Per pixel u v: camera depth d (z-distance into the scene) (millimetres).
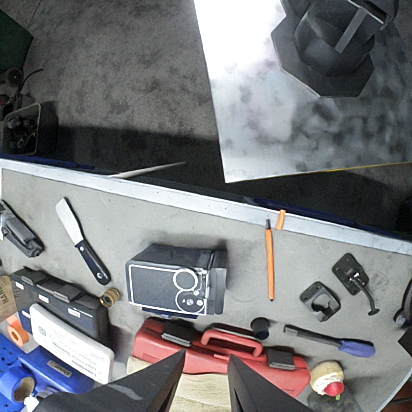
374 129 290
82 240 353
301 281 317
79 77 1244
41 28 1243
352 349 291
